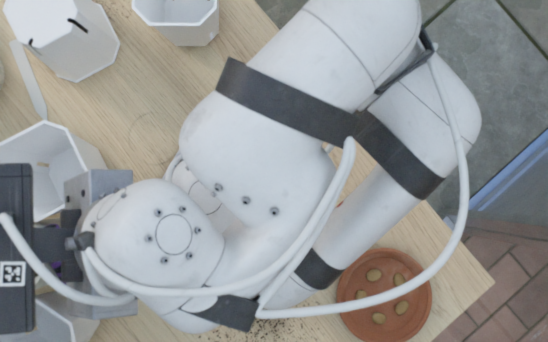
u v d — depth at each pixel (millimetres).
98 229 419
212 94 425
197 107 426
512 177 1692
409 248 843
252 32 851
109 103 849
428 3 1761
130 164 846
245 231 452
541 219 1086
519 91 1754
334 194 422
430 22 1764
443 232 844
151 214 405
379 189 513
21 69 848
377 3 400
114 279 408
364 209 516
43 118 846
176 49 851
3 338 747
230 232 474
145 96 849
